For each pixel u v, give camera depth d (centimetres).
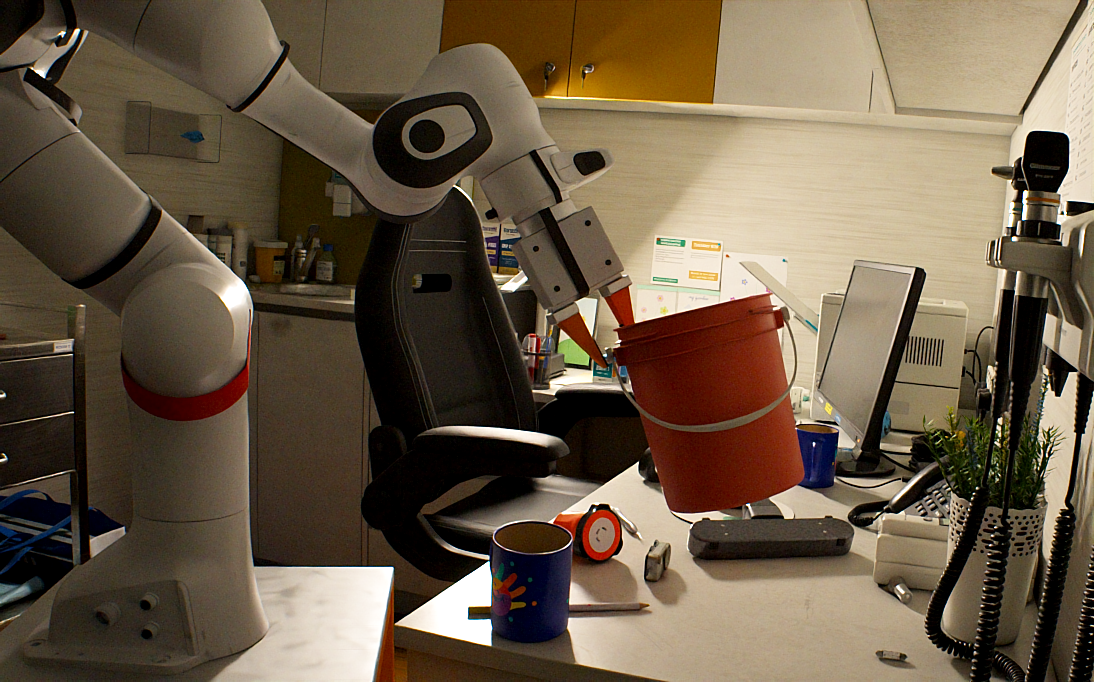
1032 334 68.5
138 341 69.4
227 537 81.6
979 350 252.8
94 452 226.5
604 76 229.7
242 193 273.5
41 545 182.8
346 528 240.3
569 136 270.0
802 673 85.9
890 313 156.4
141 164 232.5
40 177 69.2
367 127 88.8
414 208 87.1
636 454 268.7
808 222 258.8
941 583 88.8
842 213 256.7
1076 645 66.7
